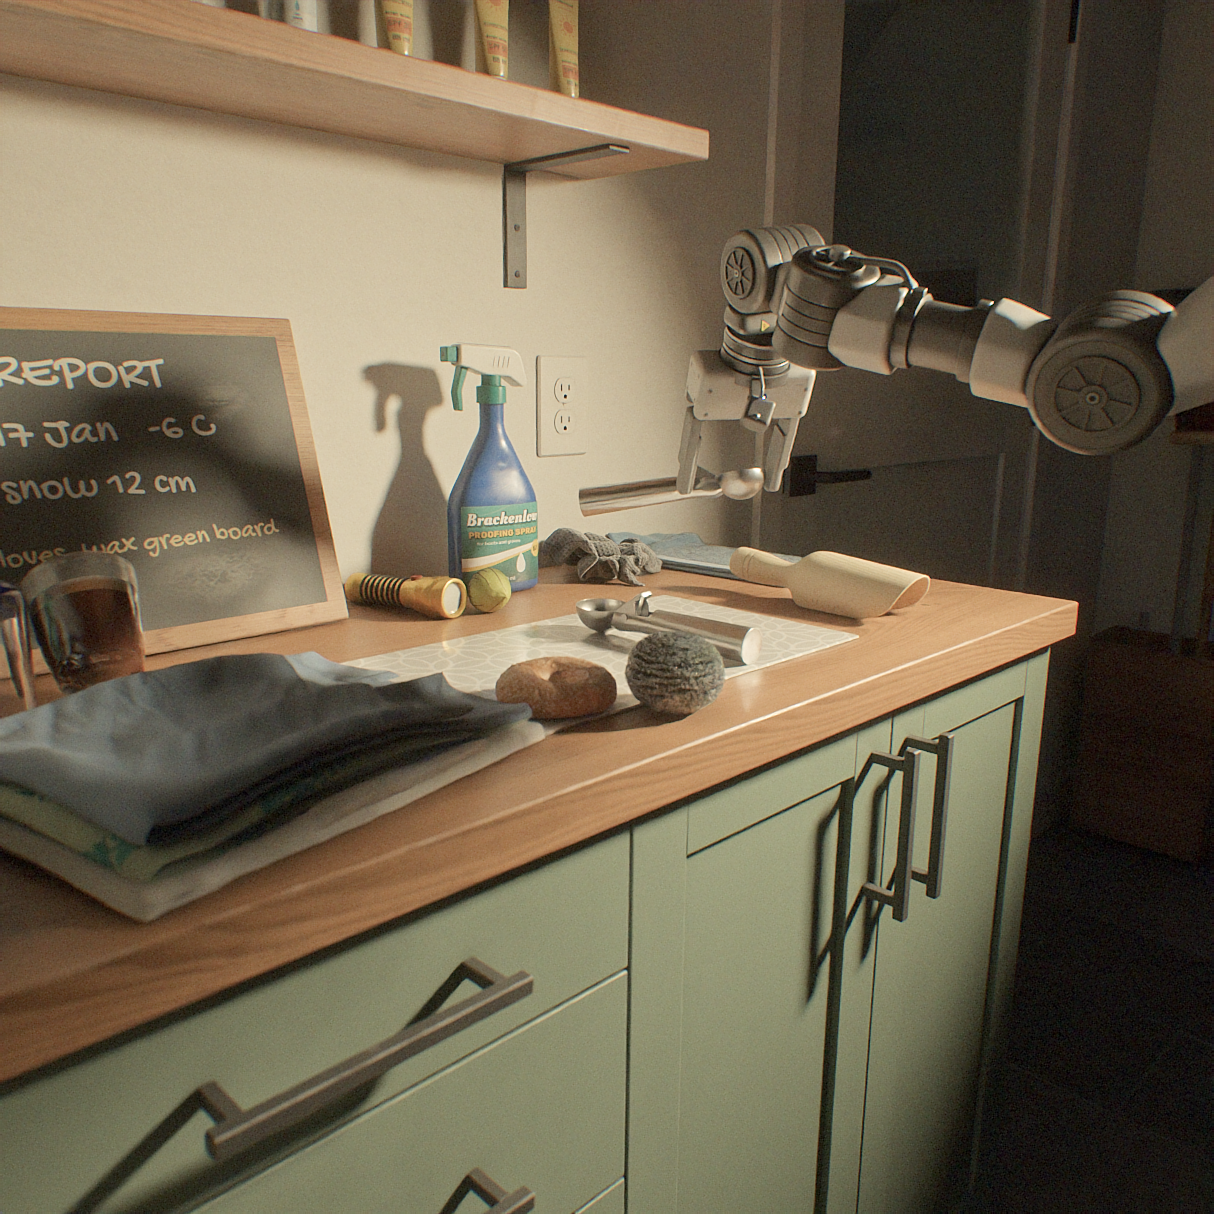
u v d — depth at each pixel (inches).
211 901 19.36
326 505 40.47
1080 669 107.13
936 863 37.91
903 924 40.50
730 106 56.62
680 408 57.75
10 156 33.40
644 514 57.09
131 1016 17.98
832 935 37.32
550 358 50.33
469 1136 25.53
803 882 35.31
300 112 37.47
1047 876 96.43
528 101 38.10
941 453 79.31
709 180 56.41
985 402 82.99
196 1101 20.10
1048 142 83.31
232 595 37.43
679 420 57.85
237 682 28.48
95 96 34.83
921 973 43.14
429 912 23.46
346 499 43.97
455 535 44.77
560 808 24.65
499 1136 26.28
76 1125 18.50
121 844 19.44
